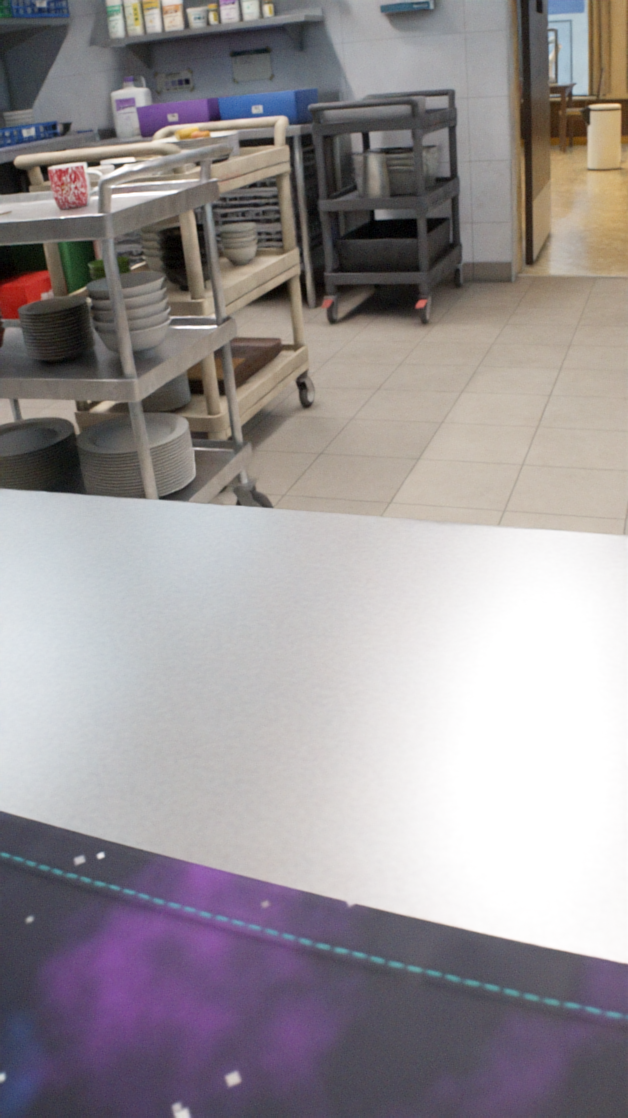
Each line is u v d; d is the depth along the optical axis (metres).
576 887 0.144
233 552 0.257
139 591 0.242
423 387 3.315
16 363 2.119
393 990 0.128
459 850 0.154
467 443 2.814
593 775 0.167
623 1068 0.114
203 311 2.423
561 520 2.315
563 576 0.230
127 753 0.184
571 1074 0.114
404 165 4.049
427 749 0.178
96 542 0.270
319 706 0.193
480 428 2.915
